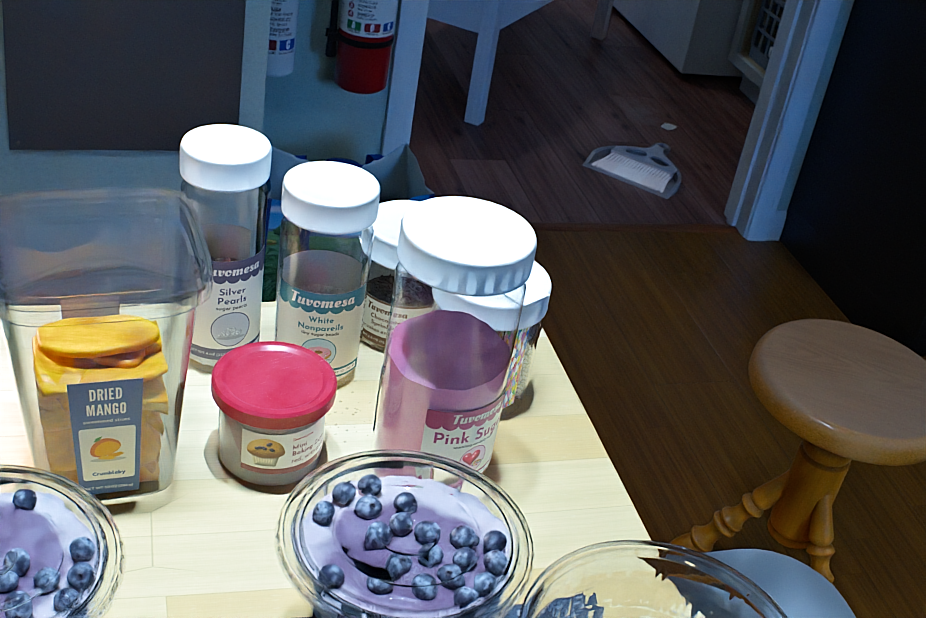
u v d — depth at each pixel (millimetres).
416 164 2217
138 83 1710
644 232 2823
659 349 2394
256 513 547
